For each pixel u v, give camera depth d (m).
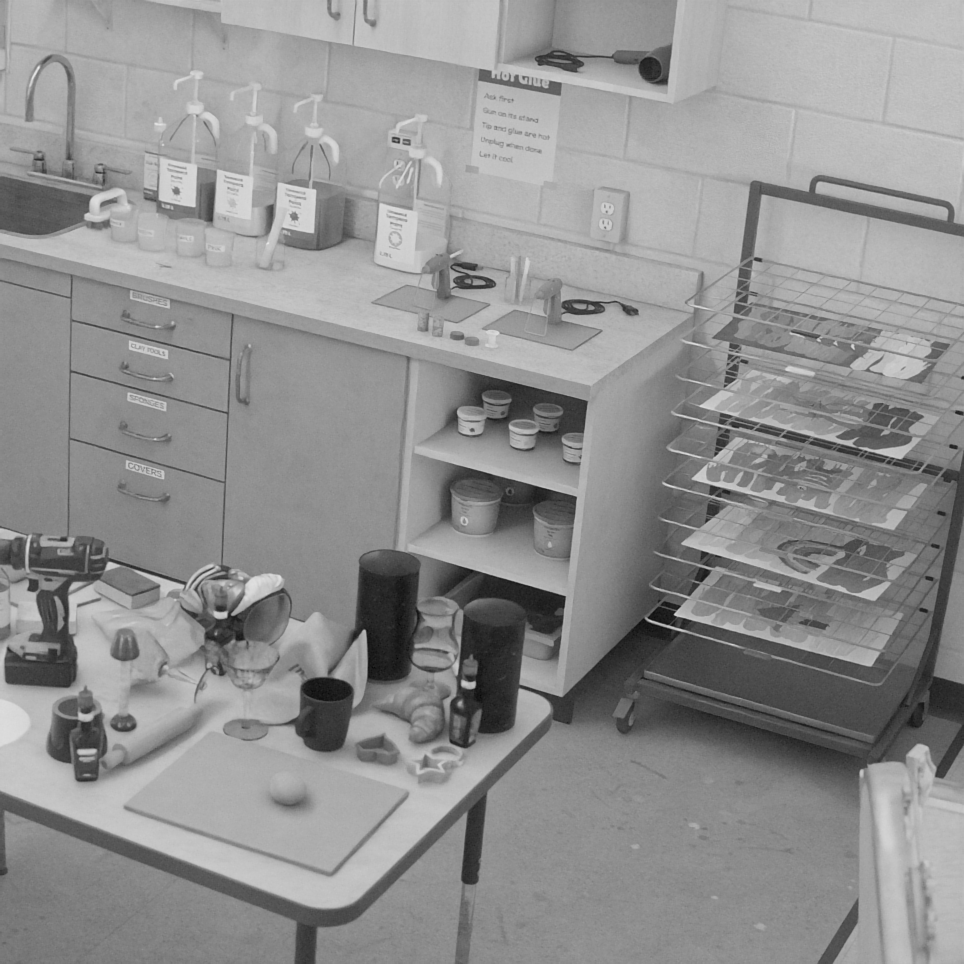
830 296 4.840
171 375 4.950
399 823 3.117
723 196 4.879
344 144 5.276
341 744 3.296
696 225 4.935
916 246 4.712
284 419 4.852
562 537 4.803
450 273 5.097
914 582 4.969
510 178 5.103
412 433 4.735
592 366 4.567
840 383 4.804
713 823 4.519
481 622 3.403
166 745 3.264
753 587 4.919
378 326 4.691
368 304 4.827
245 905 4.090
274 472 4.911
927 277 4.723
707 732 4.888
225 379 4.890
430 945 4.022
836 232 4.786
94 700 3.224
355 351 4.710
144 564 5.171
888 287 4.682
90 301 4.993
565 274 5.080
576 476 4.672
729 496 5.113
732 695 4.782
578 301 4.957
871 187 4.644
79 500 5.200
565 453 4.721
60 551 3.332
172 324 4.902
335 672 3.442
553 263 5.085
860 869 3.043
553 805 4.535
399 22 4.766
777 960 4.065
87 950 3.903
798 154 4.767
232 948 3.954
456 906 4.151
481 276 5.082
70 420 5.133
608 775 4.672
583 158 5.003
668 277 4.964
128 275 4.891
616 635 5.028
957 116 4.577
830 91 4.687
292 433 4.854
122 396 5.039
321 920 2.901
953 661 4.987
